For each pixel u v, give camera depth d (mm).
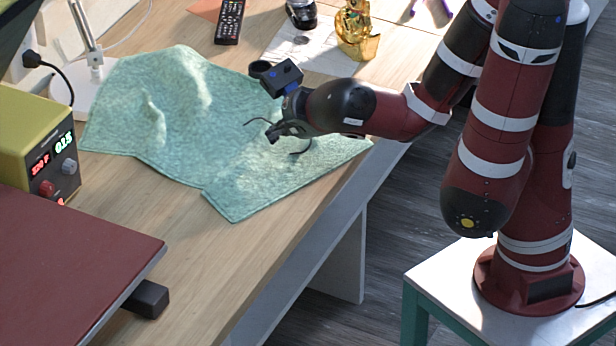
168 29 3139
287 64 2648
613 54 4565
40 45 2886
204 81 2962
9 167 2523
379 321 3673
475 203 2392
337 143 2830
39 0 2192
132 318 2472
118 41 3105
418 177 4107
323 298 3736
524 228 2636
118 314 2479
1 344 2240
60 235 2431
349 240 3595
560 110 2484
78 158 2667
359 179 3497
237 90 2963
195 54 3007
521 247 2656
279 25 3150
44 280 2348
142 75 2963
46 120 2565
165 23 3157
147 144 2796
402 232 3929
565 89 2457
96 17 3090
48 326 2269
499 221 2436
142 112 2895
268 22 3159
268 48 3082
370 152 3539
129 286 2351
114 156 2807
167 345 2424
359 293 3690
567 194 2613
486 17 2366
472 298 2744
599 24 4694
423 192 4057
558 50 2213
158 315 2453
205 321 2466
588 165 4146
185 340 2432
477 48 2402
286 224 2655
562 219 2636
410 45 3091
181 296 2513
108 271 2364
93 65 2903
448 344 3612
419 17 3173
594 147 4208
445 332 3643
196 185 2733
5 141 2519
